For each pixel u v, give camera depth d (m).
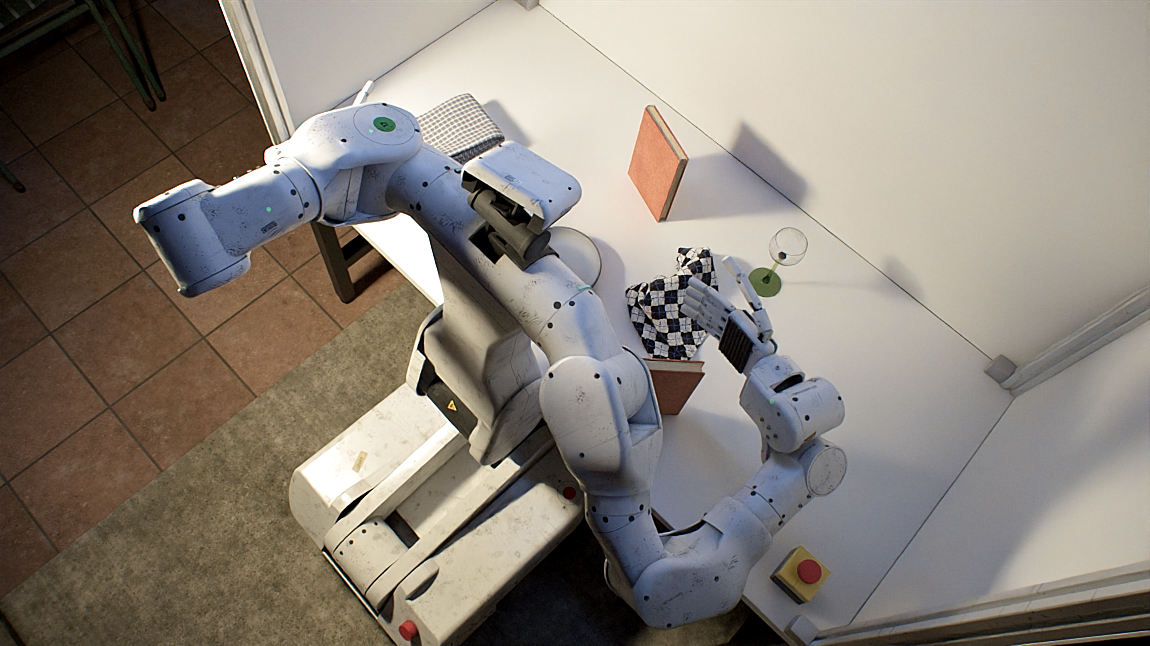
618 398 0.961
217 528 2.081
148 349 2.278
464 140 1.707
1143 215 1.228
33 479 2.096
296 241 2.470
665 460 1.509
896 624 1.097
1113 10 1.074
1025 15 1.163
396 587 1.720
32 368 2.226
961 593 1.089
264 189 0.973
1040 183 1.321
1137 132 1.154
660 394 1.449
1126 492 0.907
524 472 1.848
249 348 2.305
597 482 0.994
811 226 1.770
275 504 2.120
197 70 2.727
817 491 1.104
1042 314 1.491
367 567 1.717
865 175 1.588
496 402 1.271
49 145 2.548
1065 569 0.890
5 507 2.059
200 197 0.950
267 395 2.248
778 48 1.539
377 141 1.041
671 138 1.570
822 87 1.523
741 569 1.052
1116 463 0.987
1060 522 0.995
